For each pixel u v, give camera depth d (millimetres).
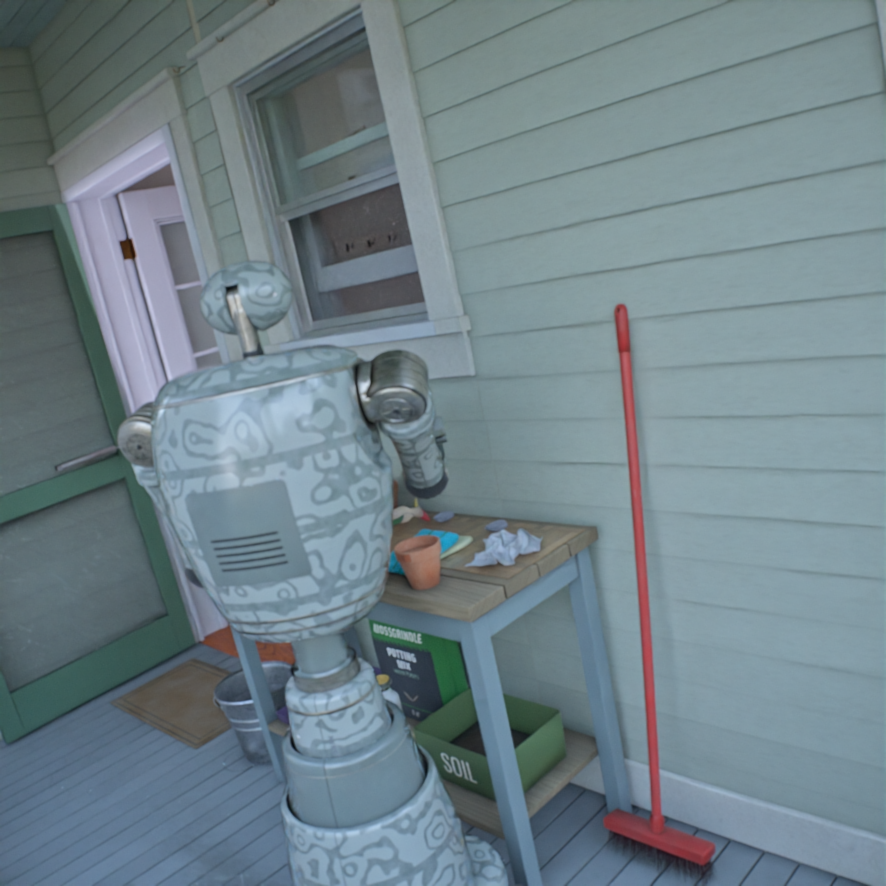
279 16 2131
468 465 2204
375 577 1430
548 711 2065
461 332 2045
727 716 1848
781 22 1311
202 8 2384
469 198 1906
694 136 1483
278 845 2311
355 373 1395
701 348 1615
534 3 1622
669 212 1573
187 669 3612
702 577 1784
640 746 2077
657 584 1876
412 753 1560
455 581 1787
